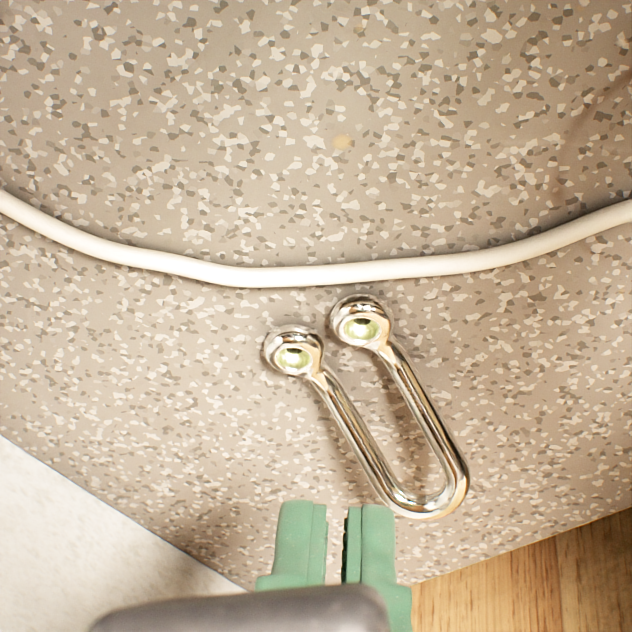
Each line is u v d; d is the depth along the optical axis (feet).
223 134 0.959
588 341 1.126
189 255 1.068
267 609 0.267
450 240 1.035
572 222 0.997
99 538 1.381
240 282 1.064
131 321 1.143
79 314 1.139
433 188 0.990
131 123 0.955
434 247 1.043
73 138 0.970
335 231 1.035
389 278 1.050
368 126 0.944
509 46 0.877
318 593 0.272
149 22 0.879
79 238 1.039
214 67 0.908
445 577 1.683
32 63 0.913
